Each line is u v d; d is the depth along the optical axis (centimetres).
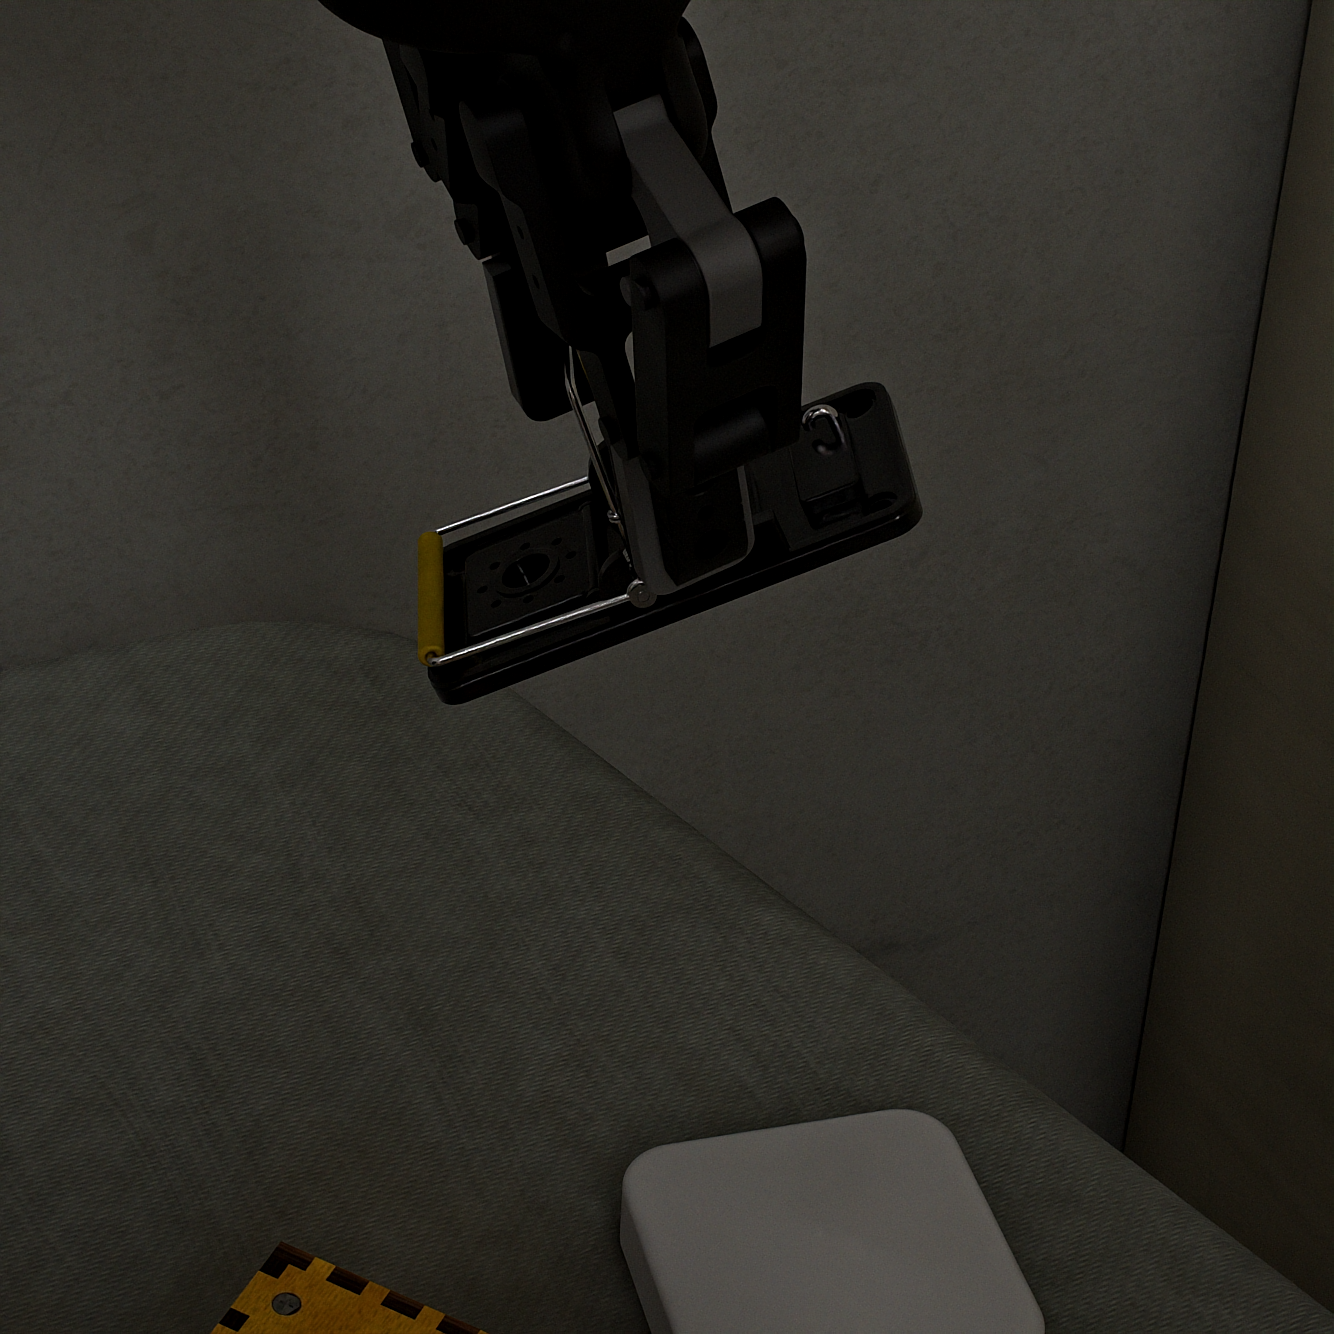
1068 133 94.2
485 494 90.9
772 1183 57.2
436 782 70.8
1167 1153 118.2
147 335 82.9
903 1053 63.3
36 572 85.1
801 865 105.1
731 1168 57.6
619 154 45.5
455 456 89.7
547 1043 63.1
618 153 45.5
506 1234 58.3
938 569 101.0
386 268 85.4
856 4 88.2
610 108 45.3
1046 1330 56.8
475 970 65.0
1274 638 104.6
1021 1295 55.3
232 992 64.0
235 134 81.1
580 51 44.7
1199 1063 114.7
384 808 69.8
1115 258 97.7
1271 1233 112.4
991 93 92.1
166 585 87.3
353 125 82.6
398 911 66.6
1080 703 107.5
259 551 88.2
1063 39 92.3
